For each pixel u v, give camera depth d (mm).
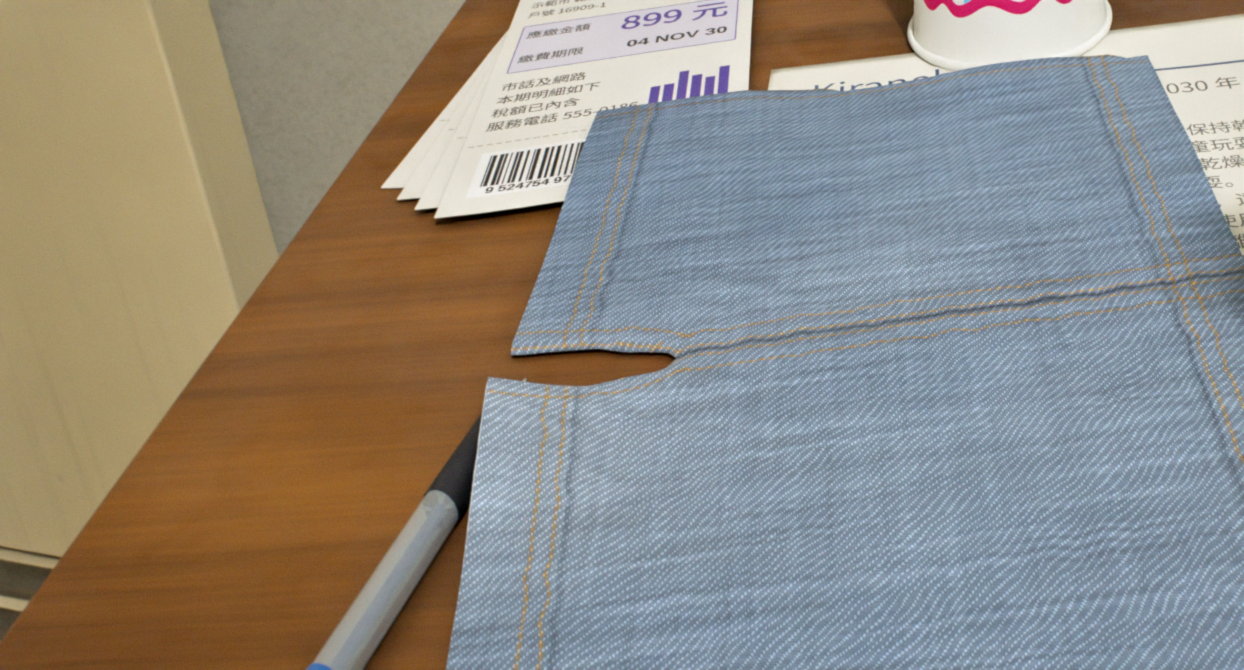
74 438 770
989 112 482
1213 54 507
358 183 504
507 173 490
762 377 377
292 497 365
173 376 724
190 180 666
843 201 447
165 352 719
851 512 330
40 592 347
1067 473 332
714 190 458
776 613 308
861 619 303
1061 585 304
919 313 392
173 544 356
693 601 313
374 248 465
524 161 496
